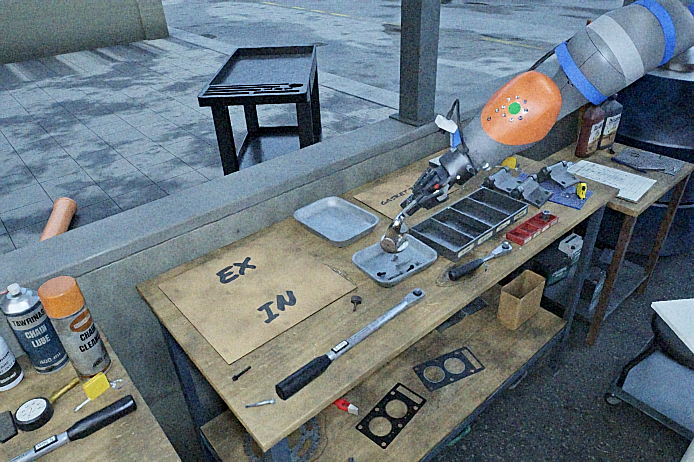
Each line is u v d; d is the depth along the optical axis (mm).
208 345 974
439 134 1739
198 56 6508
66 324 880
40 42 6679
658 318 1582
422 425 1416
